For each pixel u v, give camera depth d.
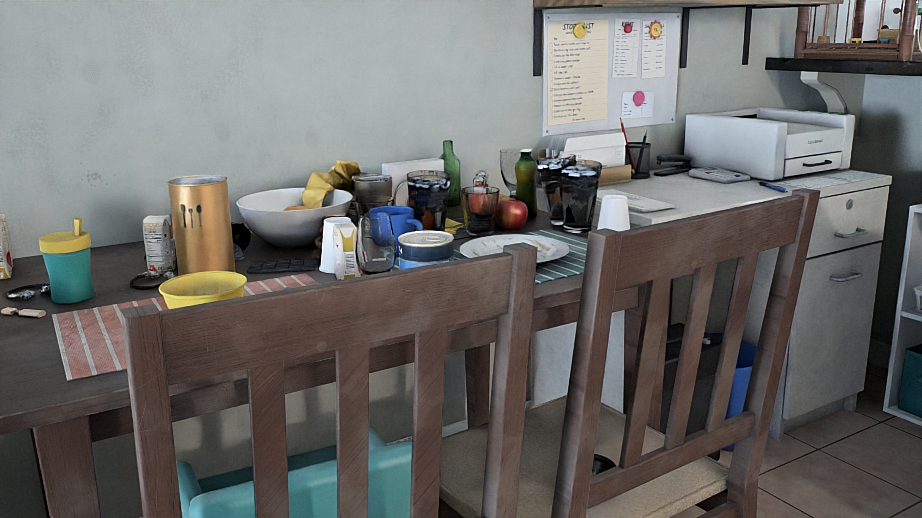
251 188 1.875
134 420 0.735
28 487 1.761
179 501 0.773
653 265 1.006
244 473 1.215
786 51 2.733
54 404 0.986
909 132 2.675
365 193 1.771
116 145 1.704
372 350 1.284
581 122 2.330
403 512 1.060
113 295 1.390
